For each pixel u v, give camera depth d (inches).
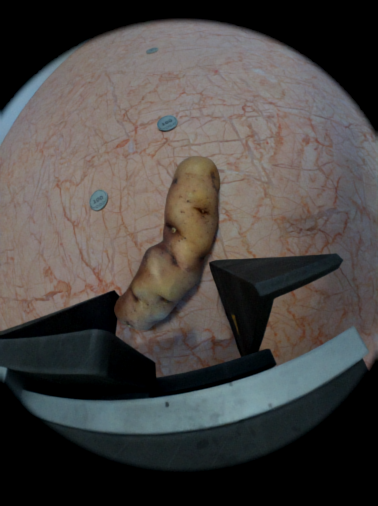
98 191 6.23
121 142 6.50
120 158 6.37
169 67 6.88
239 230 5.18
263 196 5.18
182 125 6.09
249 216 5.18
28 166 7.73
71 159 6.95
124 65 7.67
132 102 6.81
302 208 4.90
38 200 7.03
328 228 4.65
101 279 5.78
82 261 6.03
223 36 6.88
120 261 5.74
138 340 5.26
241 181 5.37
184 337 5.03
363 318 3.97
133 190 6.03
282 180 5.13
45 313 6.09
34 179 7.37
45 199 6.92
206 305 5.05
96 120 7.07
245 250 5.07
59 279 6.14
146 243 5.66
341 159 4.79
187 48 7.04
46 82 10.04
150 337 5.21
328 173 4.85
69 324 2.79
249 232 5.12
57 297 6.06
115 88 7.30
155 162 6.04
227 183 5.45
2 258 7.19
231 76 6.12
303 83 5.46
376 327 3.75
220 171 5.55
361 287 4.15
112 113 6.93
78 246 6.15
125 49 8.23
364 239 4.32
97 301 3.94
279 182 5.14
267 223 5.05
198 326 5.00
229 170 5.50
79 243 6.16
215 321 4.94
